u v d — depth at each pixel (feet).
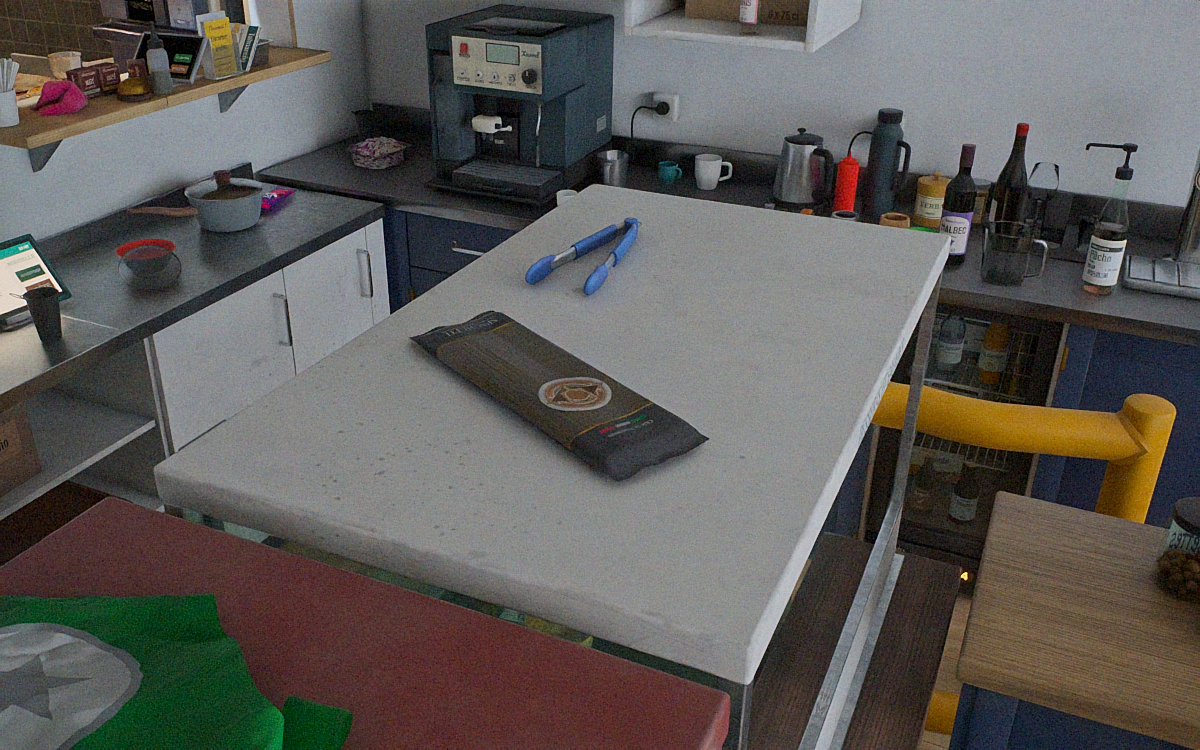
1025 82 9.799
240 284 8.968
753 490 2.977
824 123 10.692
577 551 2.719
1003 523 5.069
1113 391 8.587
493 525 2.814
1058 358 8.703
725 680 2.501
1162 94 9.384
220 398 9.084
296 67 10.852
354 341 3.783
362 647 2.403
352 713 2.229
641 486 2.986
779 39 8.846
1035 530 5.024
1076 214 10.021
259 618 2.486
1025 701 4.648
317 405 3.373
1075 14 9.412
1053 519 5.104
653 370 3.614
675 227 4.880
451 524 2.816
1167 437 5.928
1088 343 8.496
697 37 9.091
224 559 2.679
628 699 2.271
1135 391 8.516
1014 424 6.015
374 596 2.558
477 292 4.187
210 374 8.916
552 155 10.589
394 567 2.801
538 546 2.736
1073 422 5.986
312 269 9.854
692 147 11.298
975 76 9.952
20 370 7.382
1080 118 9.733
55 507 8.811
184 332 8.553
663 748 2.156
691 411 3.367
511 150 10.769
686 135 11.334
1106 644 4.337
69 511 8.764
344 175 11.186
